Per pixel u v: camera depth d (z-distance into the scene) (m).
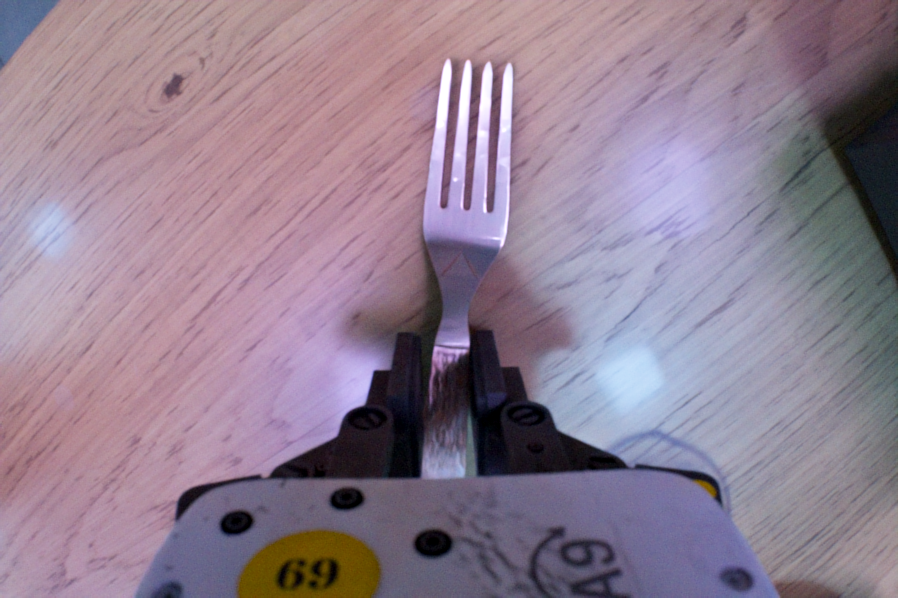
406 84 0.166
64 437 0.191
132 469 0.190
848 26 0.154
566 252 0.170
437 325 0.175
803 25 0.156
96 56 0.170
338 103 0.168
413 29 0.164
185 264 0.178
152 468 0.189
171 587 0.064
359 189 0.171
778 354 0.170
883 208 0.150
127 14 0.168
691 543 0.070
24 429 0.192
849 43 0.155
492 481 0.089
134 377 0.184
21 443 0.193
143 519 0.193
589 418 0.177
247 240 0.175
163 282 0.179
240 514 0.078
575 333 0.173
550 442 0.110
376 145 0.169
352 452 0.108
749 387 0.172
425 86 0.166
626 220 0.168
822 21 0.155
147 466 0.189
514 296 0.173
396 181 0.170
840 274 0.166
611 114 0.164
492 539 0.073
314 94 0.168
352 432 0.115
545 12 0.161
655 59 0.161
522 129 0.166
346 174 0.171
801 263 0.166
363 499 0.084
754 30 0.157
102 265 0.180
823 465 0.175
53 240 0.180
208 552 0.070
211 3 0.166
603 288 0.171
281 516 0.079
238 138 0.171
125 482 0.191
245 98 0.169
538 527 0.076
